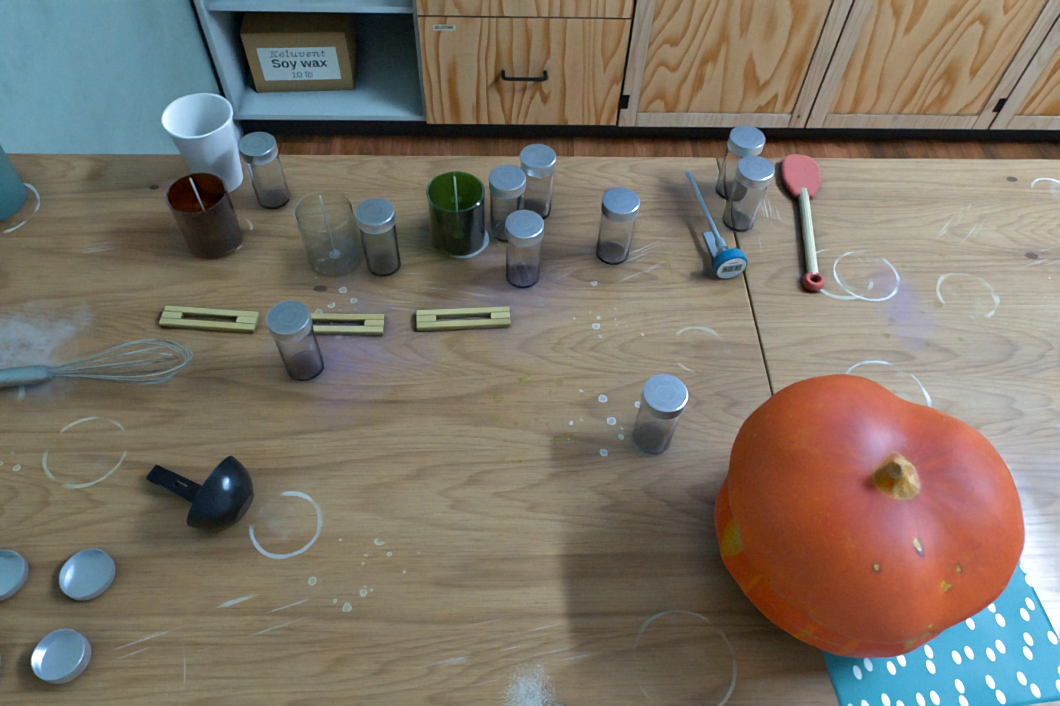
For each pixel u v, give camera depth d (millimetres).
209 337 968
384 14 2710
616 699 746
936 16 2166
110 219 1074
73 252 1038
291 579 801
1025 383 966
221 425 899
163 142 1938
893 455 676
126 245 1048
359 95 2460
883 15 2160
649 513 854
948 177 1173
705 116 2413
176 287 1010
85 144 1570
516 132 2537
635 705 744
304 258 1045
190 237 1004
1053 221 1127
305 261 1042
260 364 948
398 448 889
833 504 656
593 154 2514
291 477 865
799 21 2168
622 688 752
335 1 2149
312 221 1083
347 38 2364
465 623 782
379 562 814
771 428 705
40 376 901
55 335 963
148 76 1856
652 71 2285
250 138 1027
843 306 1027
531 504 856
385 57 2574
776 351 982
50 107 1447
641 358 970
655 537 839
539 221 958
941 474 663
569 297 1021
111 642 761
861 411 696
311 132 2516
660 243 1080
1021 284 1058
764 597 714
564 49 2219
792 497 672
